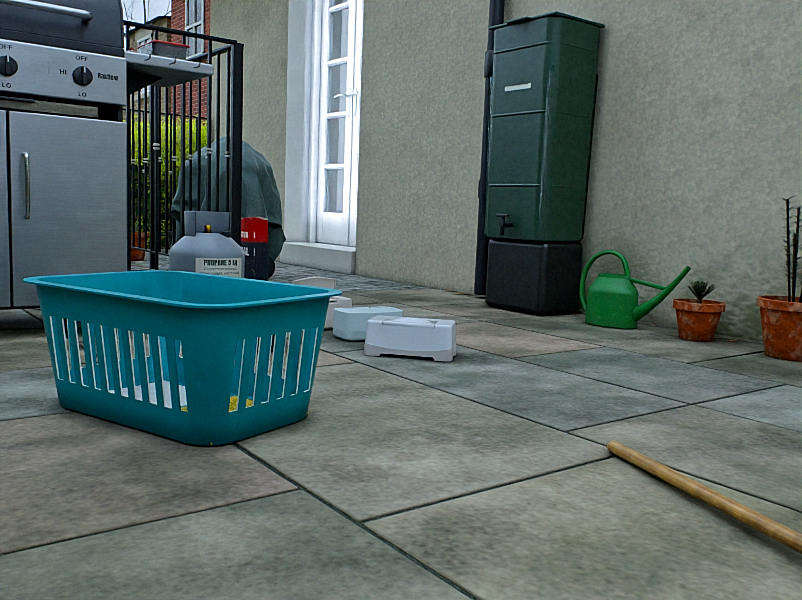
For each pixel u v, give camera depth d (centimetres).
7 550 92.5
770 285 269.4
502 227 323.4
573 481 123.9
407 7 428.6
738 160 276.9
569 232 324.2
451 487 118.8
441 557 94.9
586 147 323.3
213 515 104.6
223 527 100.9
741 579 92.6
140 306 133.3
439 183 412.5
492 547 98.3
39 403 157.0
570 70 310.9
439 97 409.6
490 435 147.3
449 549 97.2
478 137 386.4
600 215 327.3
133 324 135.4
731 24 277.1
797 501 119.3
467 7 389.0
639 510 112.9
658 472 124.8
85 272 230.8
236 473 121.2
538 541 100.7
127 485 114.4
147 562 90.4
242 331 131.0
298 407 149.1
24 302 221.7
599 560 96.0
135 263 495.8
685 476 120.2
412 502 112.1
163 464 124.0
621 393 187.2
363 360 214.1
